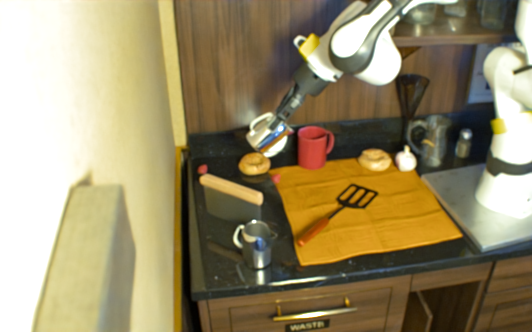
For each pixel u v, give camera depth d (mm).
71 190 387
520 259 1251
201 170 1469
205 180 1266
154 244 864
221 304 1168
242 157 1561
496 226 1244
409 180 1448
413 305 1502
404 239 1239
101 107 531
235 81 1460
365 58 977
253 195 1203
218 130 1534
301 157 1490
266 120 1210
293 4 1368
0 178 254
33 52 321
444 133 1645
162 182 1099
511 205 1268
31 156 305
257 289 1128
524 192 1262
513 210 1272
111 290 316
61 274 311
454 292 1469
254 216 1249
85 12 480
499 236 1212
